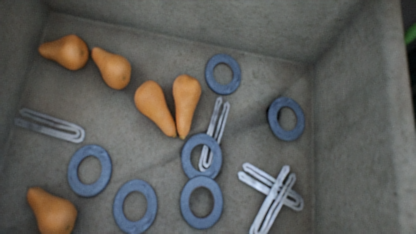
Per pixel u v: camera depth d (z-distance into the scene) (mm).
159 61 660
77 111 605
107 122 604
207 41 676
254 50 679
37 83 614
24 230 527
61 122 589
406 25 626
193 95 581
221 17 593
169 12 604
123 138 598
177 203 570
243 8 559
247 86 664
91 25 669
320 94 636
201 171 594
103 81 631
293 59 687
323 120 605
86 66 637
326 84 613
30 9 590
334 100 568
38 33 630
